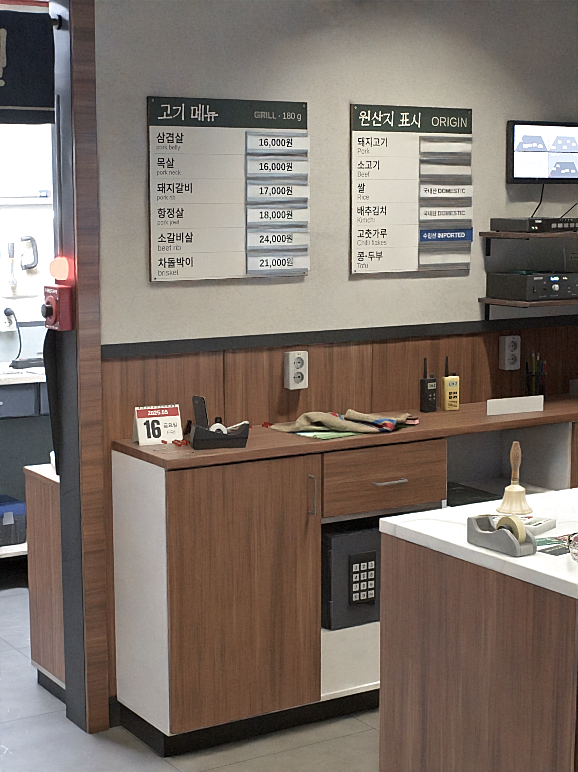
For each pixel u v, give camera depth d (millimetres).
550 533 2951
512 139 4841
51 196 6177
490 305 4923
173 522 3922
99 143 4068
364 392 4675
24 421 6229
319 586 4215
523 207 4954
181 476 3919
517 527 2770
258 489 4059
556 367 5124
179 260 4237
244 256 4356
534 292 4693
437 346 4818
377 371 4694
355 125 4520
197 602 3993
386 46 4564
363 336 4637
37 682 4705
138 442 4158
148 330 4222
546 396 5075
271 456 4066
